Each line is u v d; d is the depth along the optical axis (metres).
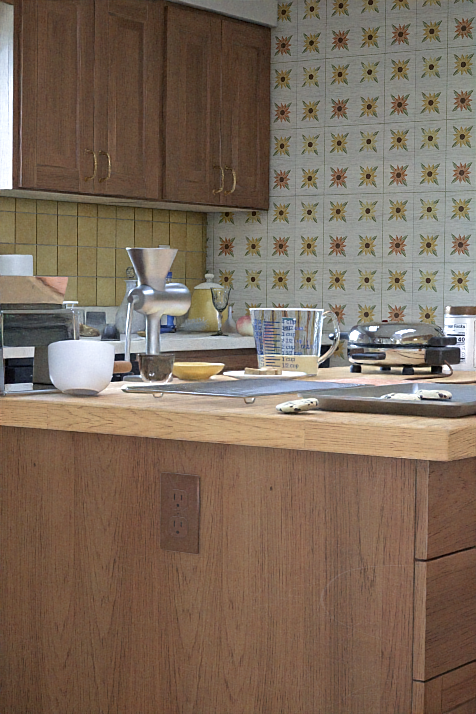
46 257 5.545
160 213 6.080
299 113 6.065
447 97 5.690
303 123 6.055
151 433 2.203
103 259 5.806
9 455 2.419
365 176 5.901
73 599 2.351
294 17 6.064
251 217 6.211
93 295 5.766
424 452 1.951
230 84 5.886
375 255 5.886
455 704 2.085
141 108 5.460
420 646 2.010
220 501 2.186
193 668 2.223
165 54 5.563
